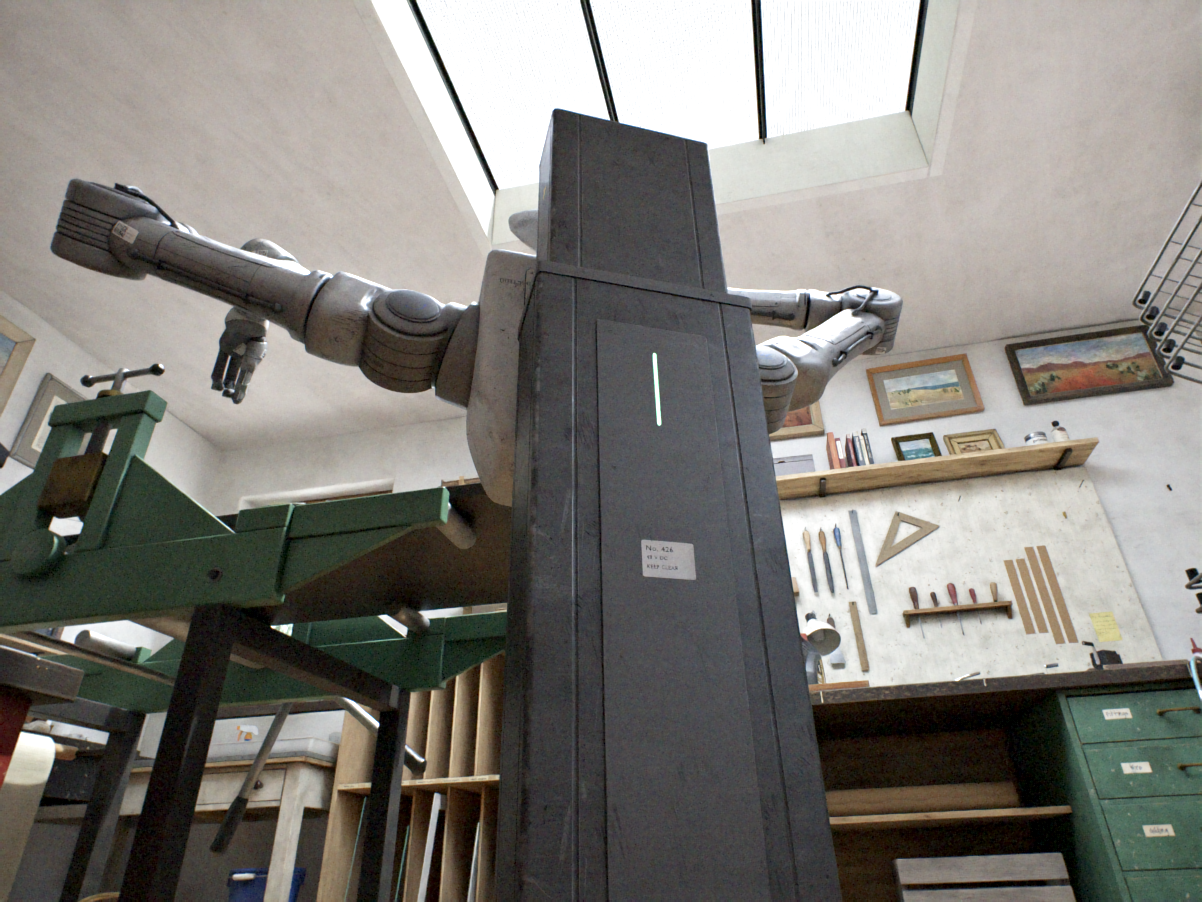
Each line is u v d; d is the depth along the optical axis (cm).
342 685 121.6
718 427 70.7
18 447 331.1
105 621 102.0
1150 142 287.9
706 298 78.7
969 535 340.3
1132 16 244.8
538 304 72.3
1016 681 238.2
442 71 289.0
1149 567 321.6
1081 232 327.5
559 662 55.3
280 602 98.0
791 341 110.2
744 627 61.0
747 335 77.9
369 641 148.3
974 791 251.9
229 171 285.3
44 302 344.1
